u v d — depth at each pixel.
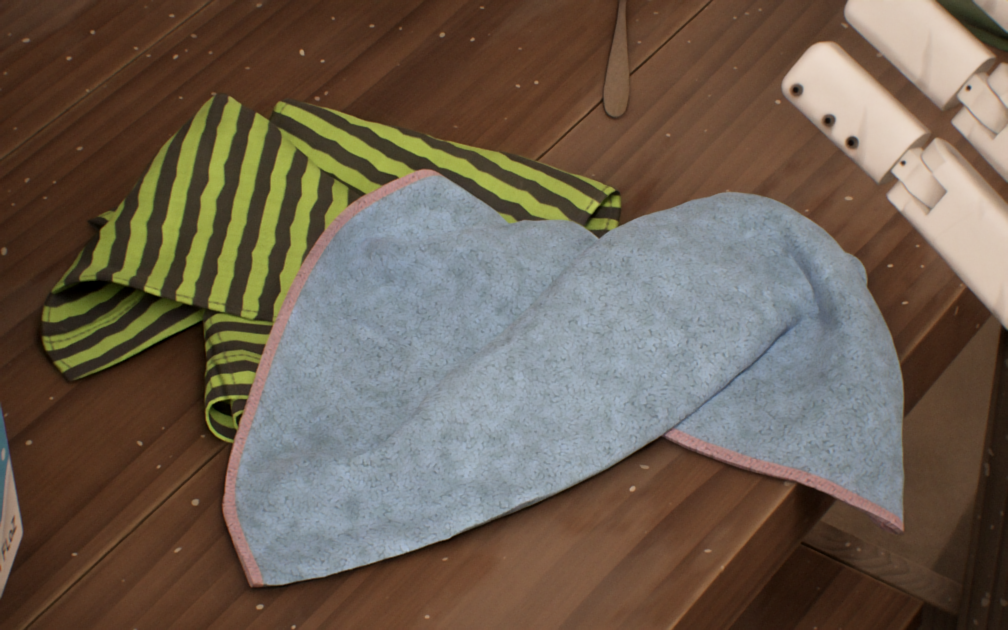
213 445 0.964
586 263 0.985
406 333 0.994
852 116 0.551
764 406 0.965
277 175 1.033
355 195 1.036
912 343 1.000
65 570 0.920
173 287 0.997
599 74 1.124
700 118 1.101
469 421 0.941
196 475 0.953
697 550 0.923
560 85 1.119
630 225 1.002
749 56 1.132
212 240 1.018
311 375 0.977
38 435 0.969
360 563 0.916
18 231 1.053
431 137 1.063
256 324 0.995
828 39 1.141
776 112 1.104
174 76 1.126
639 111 1.105
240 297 1.000
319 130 1.068
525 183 1.046
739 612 0.948
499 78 1.123
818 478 0.946
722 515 0.935
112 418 0.975
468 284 0.993
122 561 0.922
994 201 0.541
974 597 1.557
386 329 0.996
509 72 1.126
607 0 1.163
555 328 0.966
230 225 1.023
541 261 0.996
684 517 0.935
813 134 1.093
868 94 0.550
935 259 1.035
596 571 0.917
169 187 1.027
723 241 0.997
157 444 0.964
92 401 0.981
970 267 0.538
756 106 1.107
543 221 1.013
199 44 1.143
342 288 1.007
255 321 0.996
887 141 0.548
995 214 0.537
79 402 0.981
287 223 1.024
